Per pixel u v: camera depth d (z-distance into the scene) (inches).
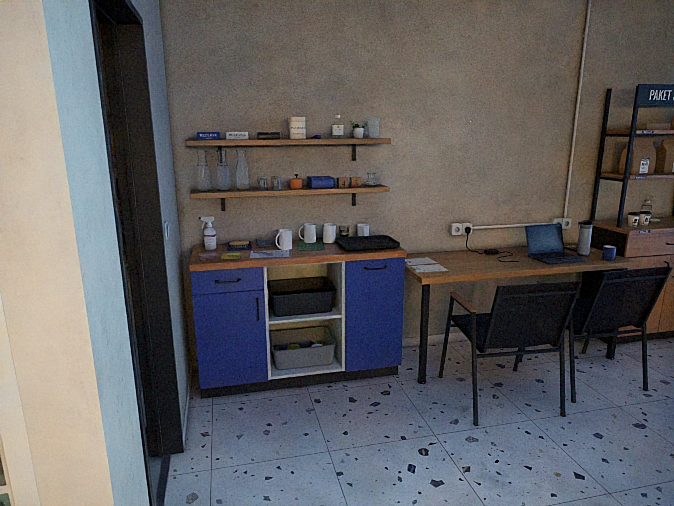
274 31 118.42
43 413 40.91
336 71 124.05
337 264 122.84
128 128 83.04
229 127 121.46
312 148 127.43
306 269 134.40
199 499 87.55
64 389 40.82
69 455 42.32
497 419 111.06
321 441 103.59
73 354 40.28
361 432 106.58
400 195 136.22
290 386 124.89
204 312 112.53
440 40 128.17
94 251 43.27
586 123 144.03
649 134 149.93
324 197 131.38
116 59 79.70
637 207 155.58
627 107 145.86
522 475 93.16
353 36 122.91
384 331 124.54
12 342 38.95
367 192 123.96
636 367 134.72
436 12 126.16
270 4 116.75
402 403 117.71
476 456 98.61
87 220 41.68
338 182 124.29
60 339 39.75
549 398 119.55
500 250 144.15
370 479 92.31
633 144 140.80
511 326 105.50
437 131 134.11
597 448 100.87
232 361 117.07
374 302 121.87
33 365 39.77
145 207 86.79
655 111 148.41
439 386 125.36
